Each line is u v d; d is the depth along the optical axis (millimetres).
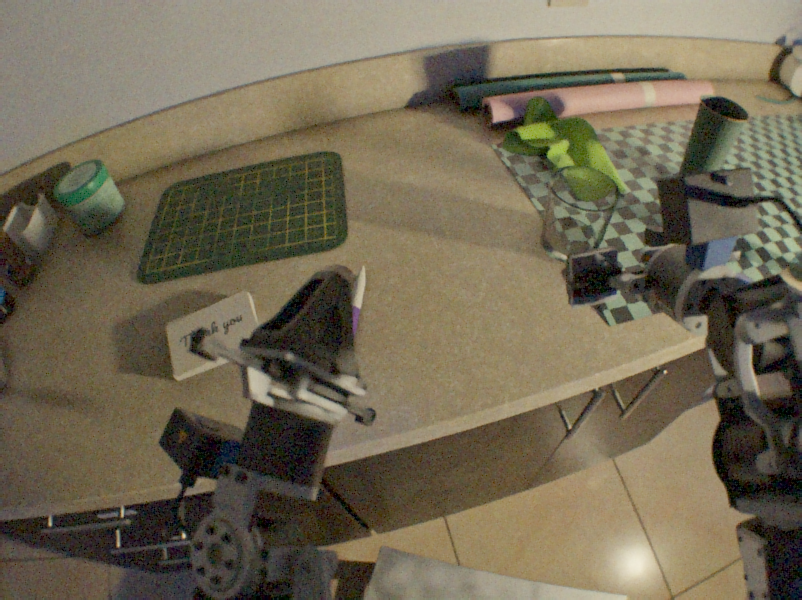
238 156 692
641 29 725
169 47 560
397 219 573
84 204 561
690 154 546
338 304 307
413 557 702
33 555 1065
